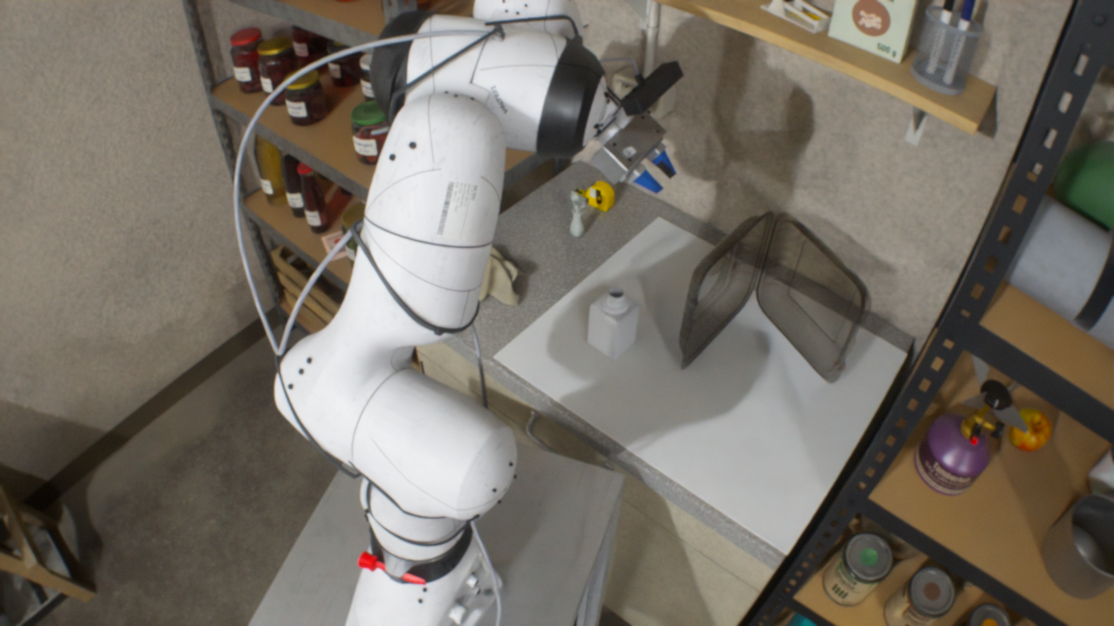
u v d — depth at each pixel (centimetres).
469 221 55.2
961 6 82.6
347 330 58.9
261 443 203.8
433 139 52.5
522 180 174.1
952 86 80.8
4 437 160.3
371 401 61.1
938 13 80.8
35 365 161.1
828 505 156.6
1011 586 81.2
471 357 120.1
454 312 58.2
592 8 128.5
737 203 134.1
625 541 130.1
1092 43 42.5
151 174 168.0
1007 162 91.4
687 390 113.2
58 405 172.8
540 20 62.2
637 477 106.4
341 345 59.3
